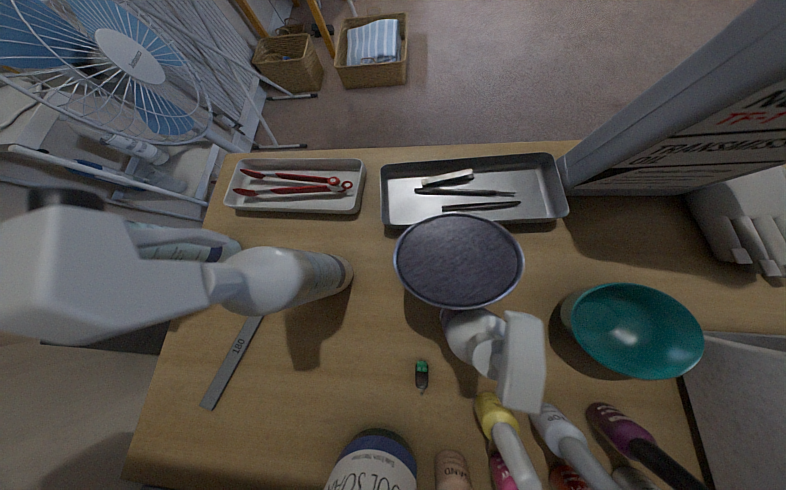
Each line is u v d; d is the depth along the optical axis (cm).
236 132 126.4
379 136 127.6
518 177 26.3
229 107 112.3
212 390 23.0
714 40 11.3
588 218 24.2
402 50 145.6
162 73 36.4
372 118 132.2
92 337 6.7
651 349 18.2
